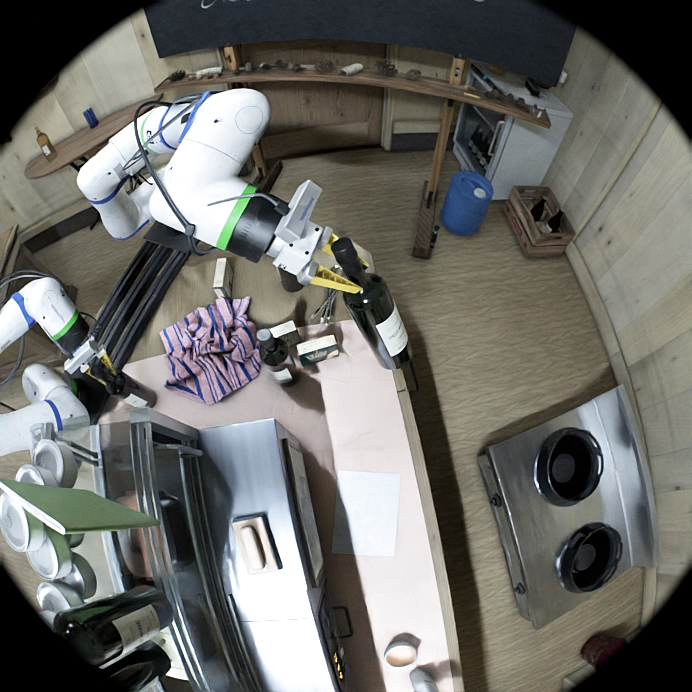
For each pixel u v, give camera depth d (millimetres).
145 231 2179
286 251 490
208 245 2107
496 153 1772
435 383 1798
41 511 233
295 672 504
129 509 422
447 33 975
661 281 1278
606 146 1353
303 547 653
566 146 1699
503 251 2071
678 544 1098
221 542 606
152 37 1051
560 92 1497
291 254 494
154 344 1109
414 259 2044
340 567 881
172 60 1308
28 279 1505
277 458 664
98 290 2029
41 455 408
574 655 1194
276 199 476
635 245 1413
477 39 959
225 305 1109
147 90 1439
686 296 1114
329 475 971
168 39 1086
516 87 1477
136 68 1256
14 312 609
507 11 765
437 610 825
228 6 933
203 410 1034
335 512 935
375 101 2017
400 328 648
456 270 2019
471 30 923
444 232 2114
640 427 1560
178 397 1047
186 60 1345
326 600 726
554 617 1156
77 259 2137
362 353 1089
